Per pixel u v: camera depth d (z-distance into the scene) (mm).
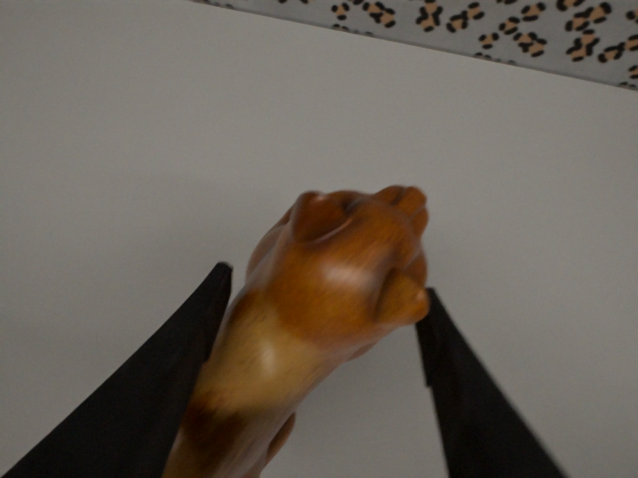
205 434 115
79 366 272
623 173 352
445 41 385
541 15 348
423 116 364
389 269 110
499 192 339
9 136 335
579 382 284
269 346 124
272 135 349
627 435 273
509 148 356
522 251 320
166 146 339
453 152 351
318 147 346
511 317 299
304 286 111
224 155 339
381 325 109
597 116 375
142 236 308
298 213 106
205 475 116
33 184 320
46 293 289
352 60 385
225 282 132
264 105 360
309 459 258
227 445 117
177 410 98
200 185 327
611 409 279
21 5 390
